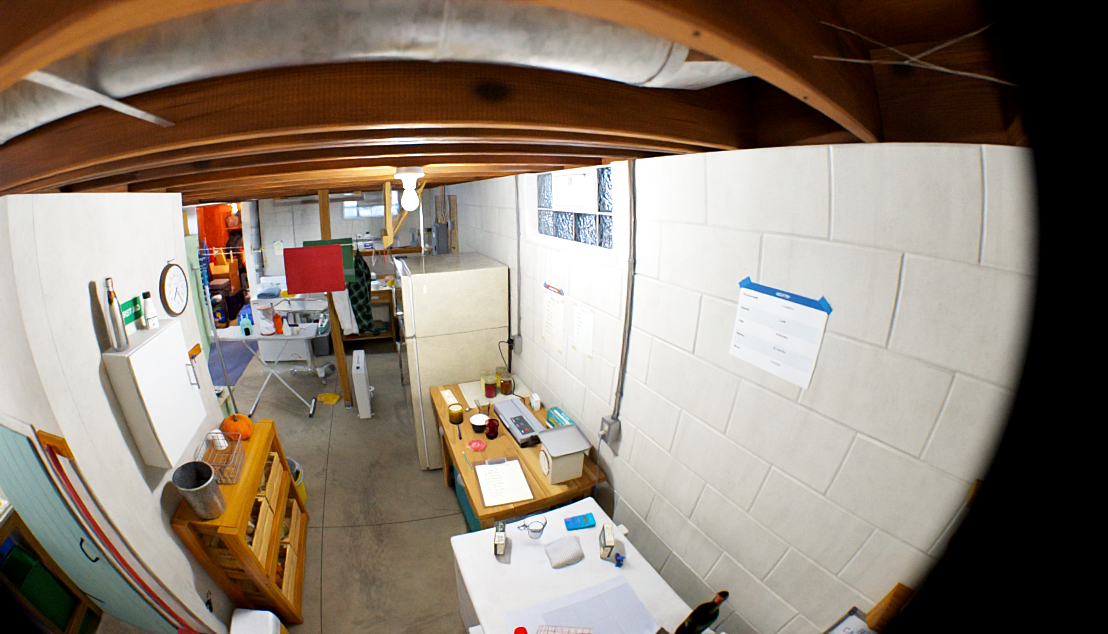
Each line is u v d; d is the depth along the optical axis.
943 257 0.198
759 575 0.429
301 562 1.344
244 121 0.467
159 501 0.781
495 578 0.819
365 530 1.766
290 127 0.488
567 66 0.387
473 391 2.187
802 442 0.485
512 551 0.940
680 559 0.763
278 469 1.615
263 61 0.304
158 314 1.191
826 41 0.246
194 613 0.557
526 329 2.218
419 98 0.532
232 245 6.482
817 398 0.476
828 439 0.413
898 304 0.304
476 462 1.489
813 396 0.489
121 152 0.408
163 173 0.761
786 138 0.657
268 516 1.240
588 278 1.519
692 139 0.680
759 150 0.667
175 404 1.001
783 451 0.534
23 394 0.390
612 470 1.279
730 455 0.707
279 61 0.312
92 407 0.622
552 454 1.284
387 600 1.214
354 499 2.060
